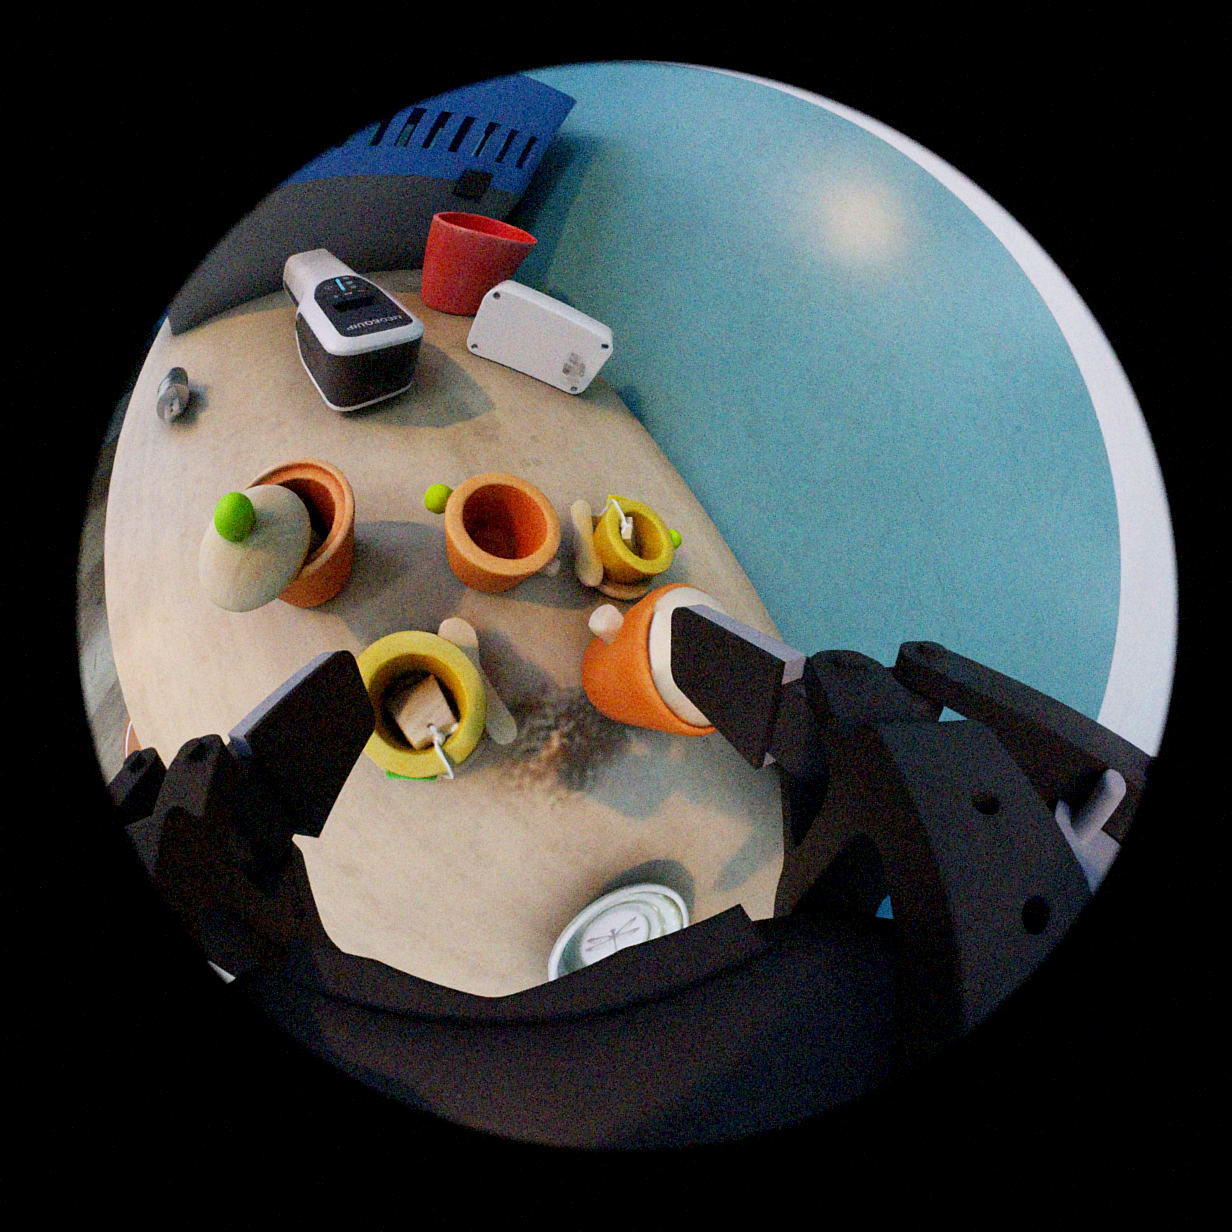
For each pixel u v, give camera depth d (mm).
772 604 344
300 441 100
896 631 260
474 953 81
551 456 212
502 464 184
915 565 219
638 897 133
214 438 56
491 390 195
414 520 140
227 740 52
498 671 147
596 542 186
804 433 228
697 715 120
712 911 168
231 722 57
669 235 164
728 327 207
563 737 156
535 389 224
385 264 138
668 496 285
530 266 245
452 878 96
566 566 192
